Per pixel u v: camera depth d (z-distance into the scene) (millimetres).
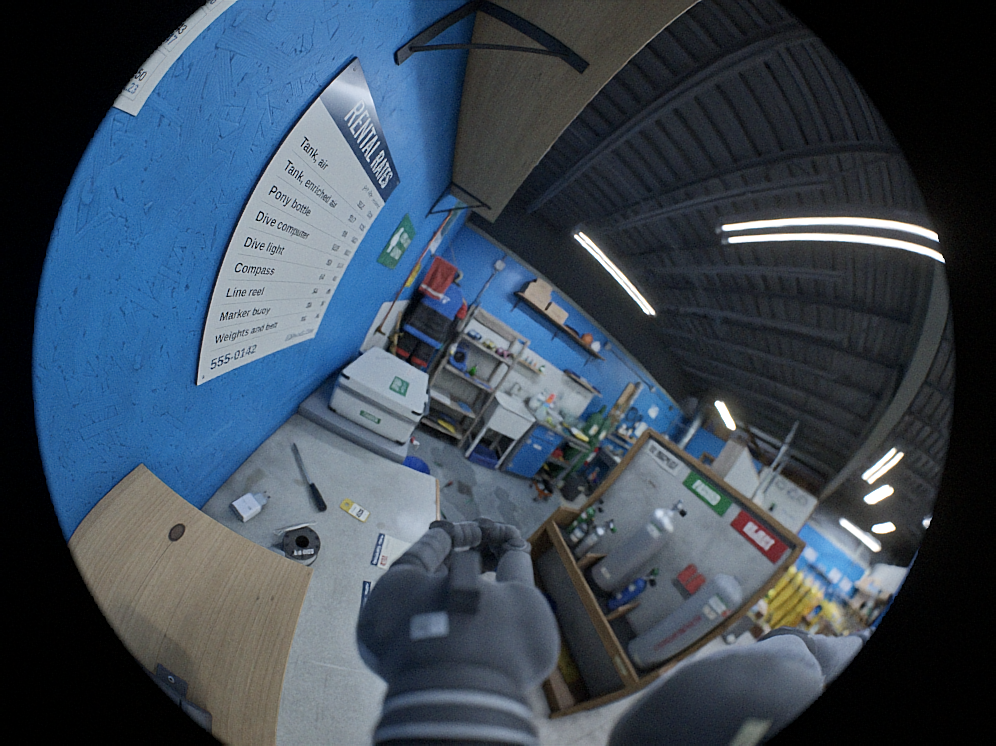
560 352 3335
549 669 62
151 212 59
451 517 1807
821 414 1517
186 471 199
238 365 287
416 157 491
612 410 3887
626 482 1423
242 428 367
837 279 500
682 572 788
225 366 253
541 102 345
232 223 161
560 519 1507
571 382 3525
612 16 111
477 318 2911
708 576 684
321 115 167
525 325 3103
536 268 3079
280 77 86
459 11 147
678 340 3492
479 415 2864
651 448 1390
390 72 195
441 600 81
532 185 2326
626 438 3936
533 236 2914
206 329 188
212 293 177
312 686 130
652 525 966
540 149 496
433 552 135
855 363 737
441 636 63
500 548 180
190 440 205
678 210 1131
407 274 1418
